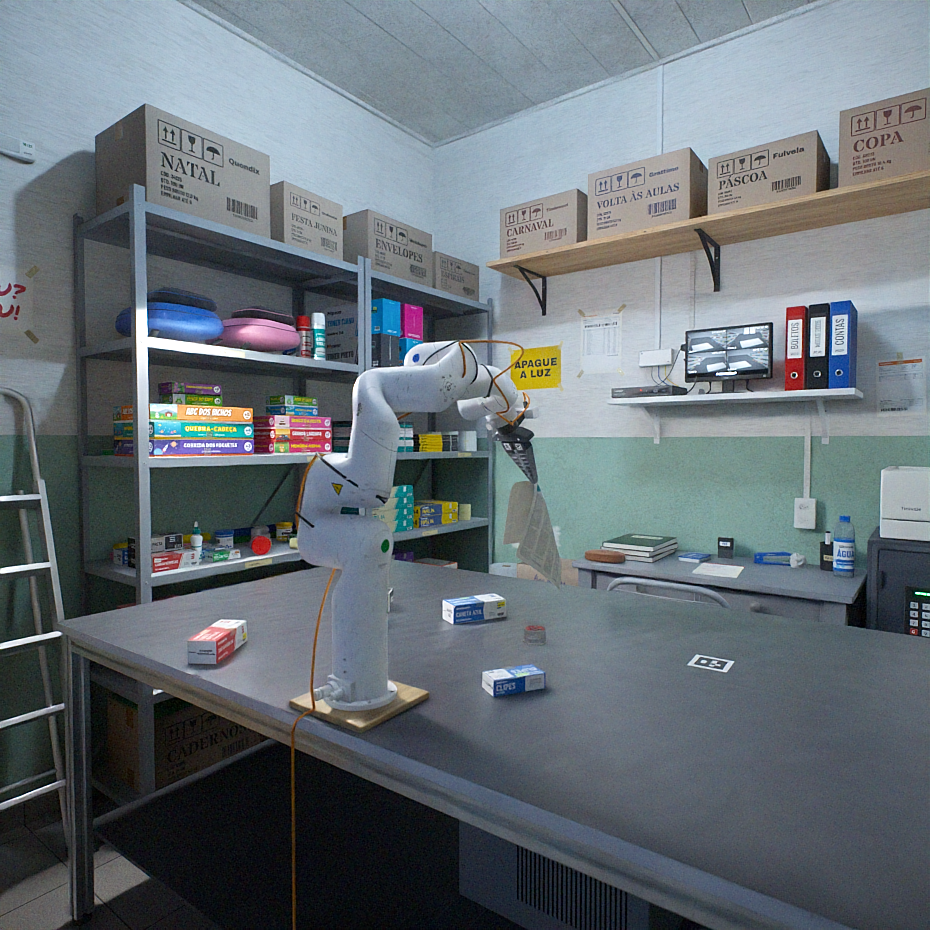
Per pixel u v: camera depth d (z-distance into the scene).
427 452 2.916
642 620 1.601
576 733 0.981
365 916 1.321
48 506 2.061
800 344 2.239
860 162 2.072
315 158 2.900
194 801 1.743
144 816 1.673
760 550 2.583
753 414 2.585
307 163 2.864
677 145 2.741
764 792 0.816
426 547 3.587
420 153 3.476
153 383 2.326
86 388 2.133
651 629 1.525
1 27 1.931
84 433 2.131
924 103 1.969
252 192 2.179
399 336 2.771
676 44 2.655
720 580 2.174
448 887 1.407
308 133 2.865
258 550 2.258
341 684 1.051
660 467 2.825
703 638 1.455
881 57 2.291
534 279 3.190
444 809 0.882
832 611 1.988
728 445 2.647
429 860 1.497
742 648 1.385
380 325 2.691
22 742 2.016
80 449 2.104
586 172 3.003
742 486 2.618
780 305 2.513
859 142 2.072
